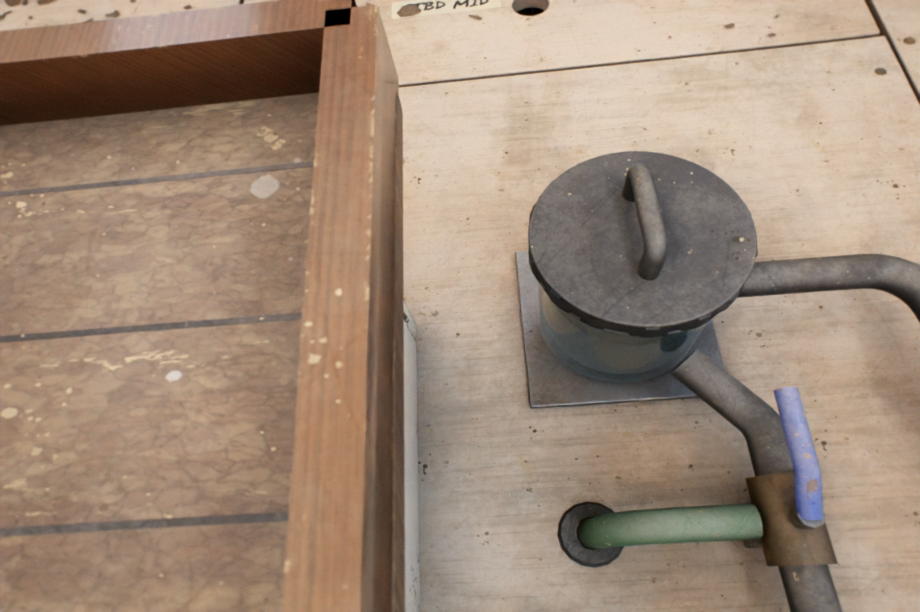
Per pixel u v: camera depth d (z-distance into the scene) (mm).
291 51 225
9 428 193
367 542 142
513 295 438
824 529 301
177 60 227
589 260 308
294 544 139
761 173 461
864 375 387
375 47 208
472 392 409
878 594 334
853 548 345
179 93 242
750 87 499
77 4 640
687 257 303
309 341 162
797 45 518
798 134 473
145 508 178
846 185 449
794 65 504
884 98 480
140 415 191
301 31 217
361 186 183
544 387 400
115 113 251
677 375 346
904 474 359
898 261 355
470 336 427
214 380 193
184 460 183
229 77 235
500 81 530
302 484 145
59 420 193
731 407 333
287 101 244
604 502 370
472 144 502
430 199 482
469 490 381
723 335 408
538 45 545
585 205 323
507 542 365
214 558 169
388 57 231
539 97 517
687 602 342
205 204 225
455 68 543
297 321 200
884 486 357
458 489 382
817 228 436
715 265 300
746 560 348
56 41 227
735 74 506
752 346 403
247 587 165
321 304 166
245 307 204
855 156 459
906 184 444
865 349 394
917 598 332
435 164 497
